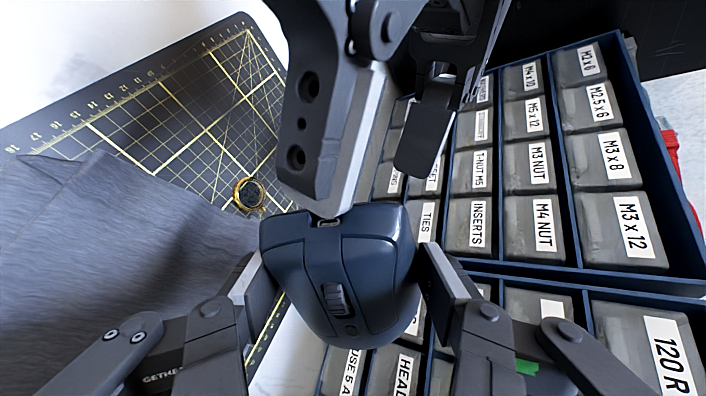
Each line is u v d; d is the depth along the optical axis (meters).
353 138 0.056
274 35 0.251
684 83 0.416
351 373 0.256
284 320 0.241
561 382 0.064
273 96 0.242
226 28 0.207
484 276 0.238
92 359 0.058
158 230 0.153
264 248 0.091
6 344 0.107
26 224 0.113
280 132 0.059
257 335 0.088
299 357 0.253
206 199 0.187
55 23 0.132
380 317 0.100
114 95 0.148
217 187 0.194
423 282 0.108
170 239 0.156
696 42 0.302
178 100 0.175
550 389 0.066
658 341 0.163
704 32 0.293
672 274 0.212
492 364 0.053
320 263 0.082
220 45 0.202
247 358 0.205
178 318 0.075
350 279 0.085
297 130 0.056
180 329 0.072
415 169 0.134
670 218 0.209
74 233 0.126
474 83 0.129
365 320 0.101
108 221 0.137
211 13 0.200
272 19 0.250
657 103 0.422
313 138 0.054
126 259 0.140
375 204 0.086
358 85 0.053
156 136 0.164
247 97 0.219
